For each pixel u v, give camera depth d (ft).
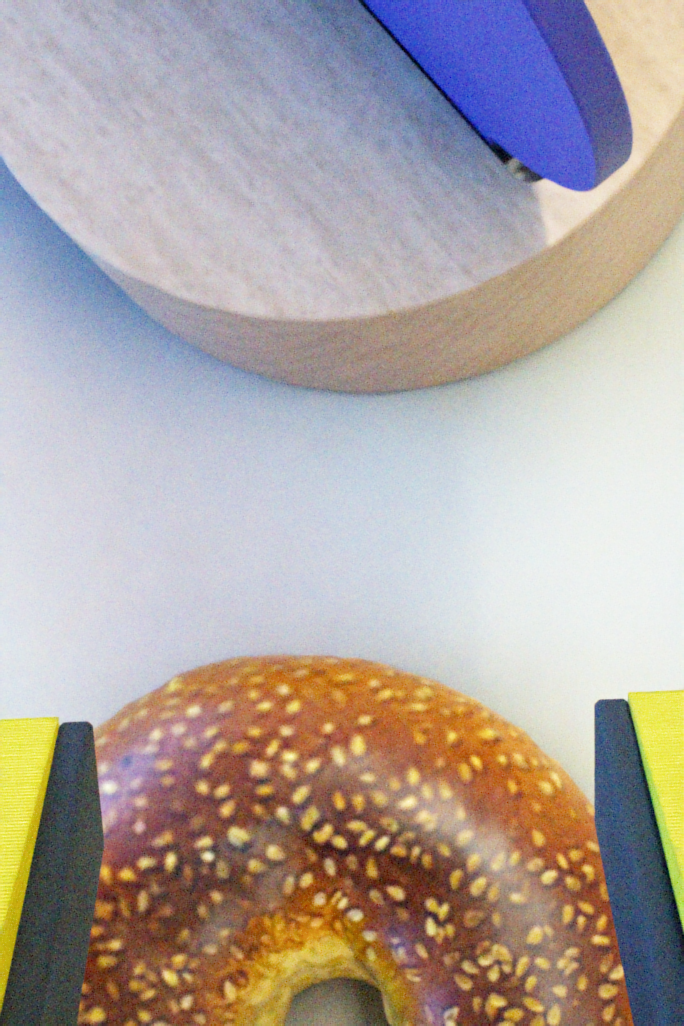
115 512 1.122
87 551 1.121
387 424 1.108
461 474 1.099
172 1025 0.986
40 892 0.410
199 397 1.124
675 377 1.091
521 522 1.091
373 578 1.098
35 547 1.125
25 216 1.152
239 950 0.993
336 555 1.102
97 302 1.139
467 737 1.004
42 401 1.136
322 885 0.991
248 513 1.112
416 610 1.092
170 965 0.988
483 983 0.975
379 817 0.983
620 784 0.434
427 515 1.098
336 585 1.100
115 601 1.115
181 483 1.119
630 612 1.077
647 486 1.085
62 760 0.451
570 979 0.974
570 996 0.973
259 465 1.114
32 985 0.386
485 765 0.995
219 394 1.123
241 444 1.117
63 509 1.126
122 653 1.110
